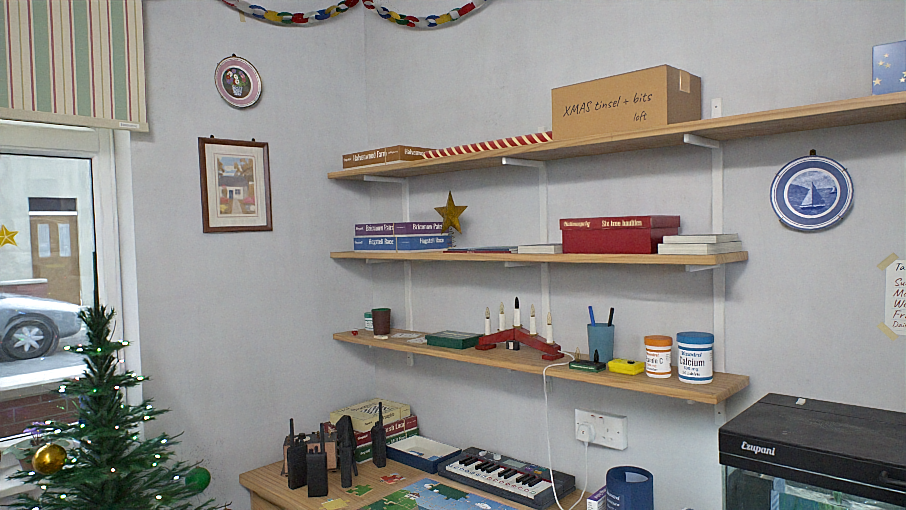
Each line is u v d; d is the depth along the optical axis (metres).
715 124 1.243
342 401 2.259
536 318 1.839
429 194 2.124
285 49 2.075
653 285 1.582
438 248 1.984
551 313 1.801
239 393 1.962
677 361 1.548
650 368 1.430
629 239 1.410
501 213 1.911
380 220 2.308
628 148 1.540
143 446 1.459
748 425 1.131
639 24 1.574
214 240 1.898
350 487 1.794
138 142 1.733
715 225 1.455
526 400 1.879
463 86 1.994
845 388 1.300
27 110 1.481
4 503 1.511
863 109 1.082
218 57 1.903
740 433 1.096
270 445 2.044
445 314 2.098
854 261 1.278
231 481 1.944
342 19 2.247
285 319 2.082
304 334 2.138
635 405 1.632
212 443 1.898
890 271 1.235
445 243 2.008
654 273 1.578
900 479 0.937
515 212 1.874
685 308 1.527
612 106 1.406
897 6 1.209
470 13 1.959
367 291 2.341
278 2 2.054
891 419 1.143
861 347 1.277
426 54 2.102
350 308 2.283
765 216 1.391
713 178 1.453
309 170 2.148
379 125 2.286
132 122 1.655
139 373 1.751
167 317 1.795
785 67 1.349
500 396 1.949
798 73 1.332
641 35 1.572
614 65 1.627
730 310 1.453
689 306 1.520
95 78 1.595
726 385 1.340
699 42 1.473
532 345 1.690
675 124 1.299
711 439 1.499
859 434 1.068
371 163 1.997
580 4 1.688
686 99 1.388
